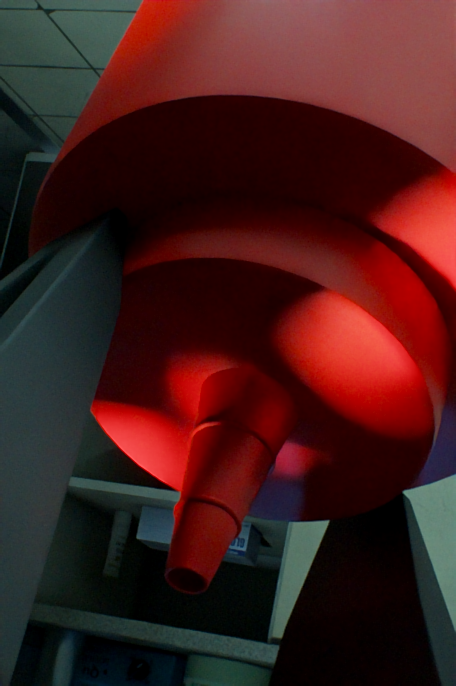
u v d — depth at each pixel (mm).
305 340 143
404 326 142
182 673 2988
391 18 149
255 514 163
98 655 2993
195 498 139
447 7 153
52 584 3040
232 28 149
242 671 2789
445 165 140
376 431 149
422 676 153
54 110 2883
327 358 143
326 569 172
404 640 157
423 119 142
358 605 164
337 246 141
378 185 142
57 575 3057
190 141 144
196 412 154
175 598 3423
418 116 142
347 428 149
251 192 146
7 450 110
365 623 162
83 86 2748
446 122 143
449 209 142
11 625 99
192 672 2817
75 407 122
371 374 143
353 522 175
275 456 145
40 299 127
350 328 140
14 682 3010
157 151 146
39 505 109
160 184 148
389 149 139
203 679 2793
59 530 3047
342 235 143
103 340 132
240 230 141
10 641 98
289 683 165
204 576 135
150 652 2963
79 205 154
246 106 141
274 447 146
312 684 163
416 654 155
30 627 3052
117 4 2411
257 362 146
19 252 3053
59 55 2639
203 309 143
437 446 164
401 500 171
